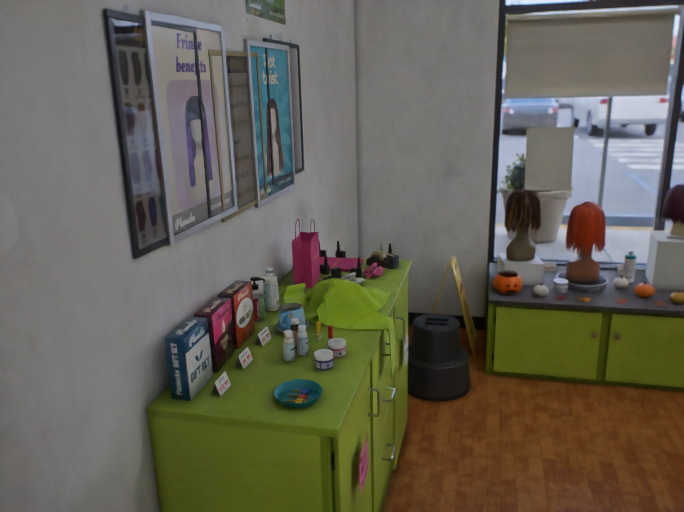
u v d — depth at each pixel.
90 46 1.342
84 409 1.375
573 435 2.986
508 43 3.780
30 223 1.188
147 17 1.531
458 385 3.346
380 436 2.245
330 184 3.462
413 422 3.139
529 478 2.675
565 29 3.684
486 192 3.995
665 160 3.737
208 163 1.917
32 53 1.174
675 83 3.602
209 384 1.744
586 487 2.606
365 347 1.959
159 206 1.646
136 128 1.523
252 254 2.337
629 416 3.139
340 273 2.654
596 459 2.795
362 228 4.276
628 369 3.391
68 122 1.283
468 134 3.917
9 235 1.136
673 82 3.642
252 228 2.326
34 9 1.173
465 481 2.667
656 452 2.834
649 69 3.632
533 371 3.530
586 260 3.541
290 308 2.131
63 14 1.253
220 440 1.599
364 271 2.683
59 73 1.249
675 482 2.622
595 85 3.727
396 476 2.713
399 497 2.576
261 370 1.821
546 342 3.462
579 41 3.682
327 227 3.437
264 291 2.268
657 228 3.849
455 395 3.346
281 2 2.531
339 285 2.164
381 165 4.114
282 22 2.553
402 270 2.744
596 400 3.303
